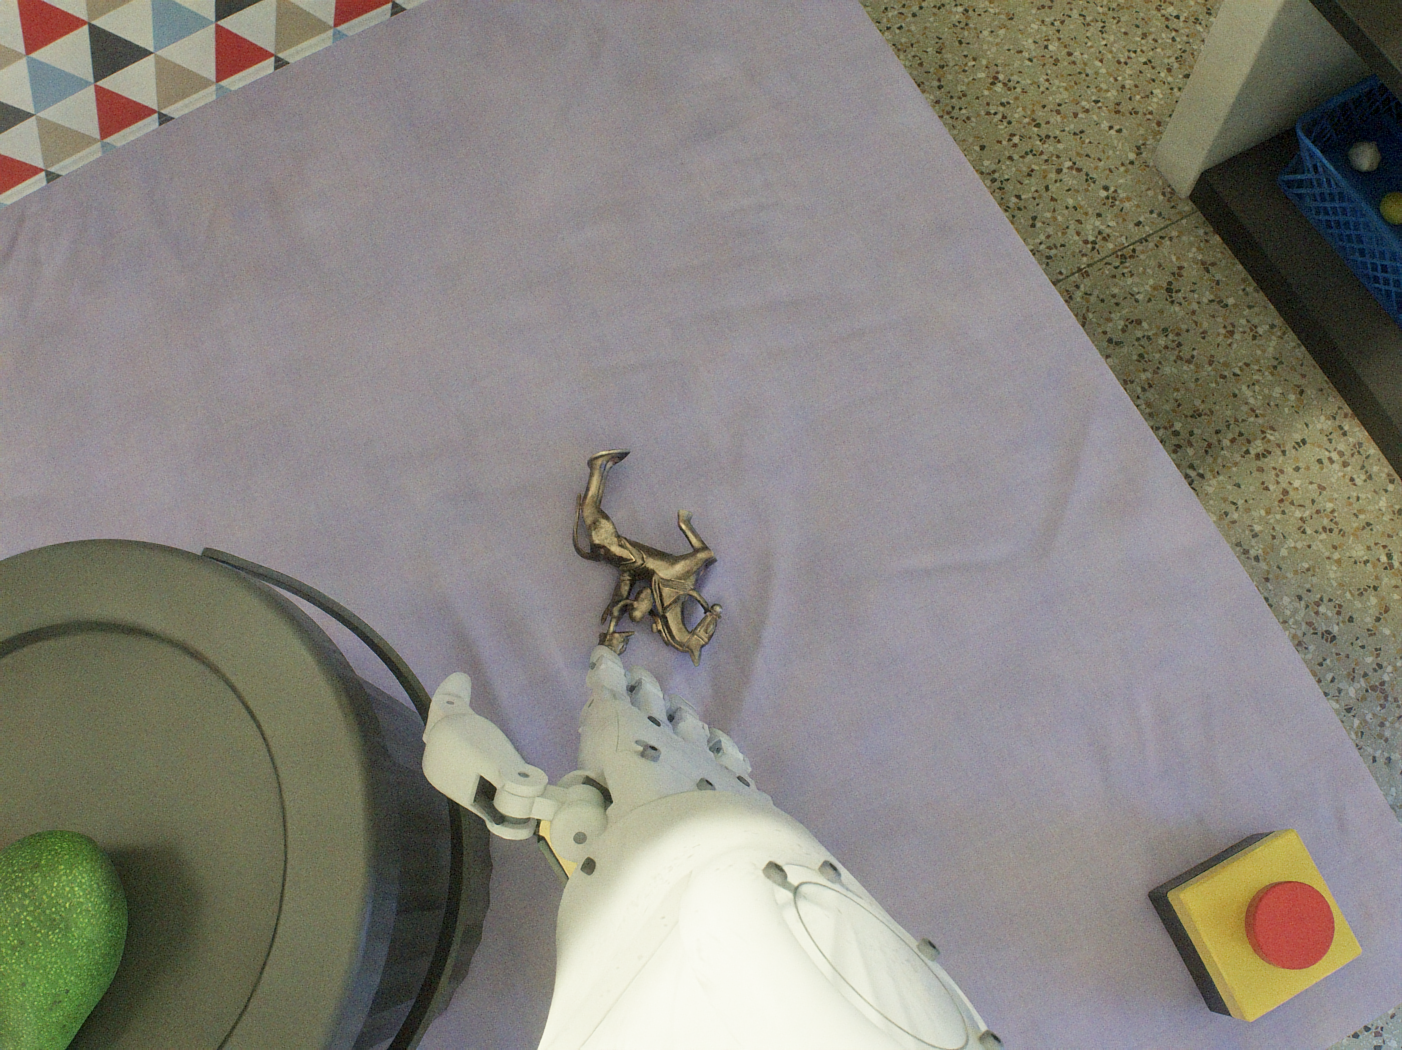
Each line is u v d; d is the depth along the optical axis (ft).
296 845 1.225
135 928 1.256
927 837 1.913
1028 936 1.846
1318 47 4.154
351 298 2.387
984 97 5.167
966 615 2.031
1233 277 4.745
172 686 1.347
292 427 2.299
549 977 1.901
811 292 2.281
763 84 2.461
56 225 2.539
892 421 2.170
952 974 1.839
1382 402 4.294
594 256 2.361
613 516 2.164
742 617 2.071
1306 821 1.856
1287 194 4.610
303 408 2.311
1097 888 1.859
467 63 2.564
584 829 1.025
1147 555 2.034
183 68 2.490
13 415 2.381
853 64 2.454
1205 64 4.287
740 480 2.162
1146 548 2.038
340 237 2.441
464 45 2.582
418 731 1.765
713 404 2.221
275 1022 1.165
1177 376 4.624
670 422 2.218
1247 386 4.579
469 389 2.287
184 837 1.285
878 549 2.088
